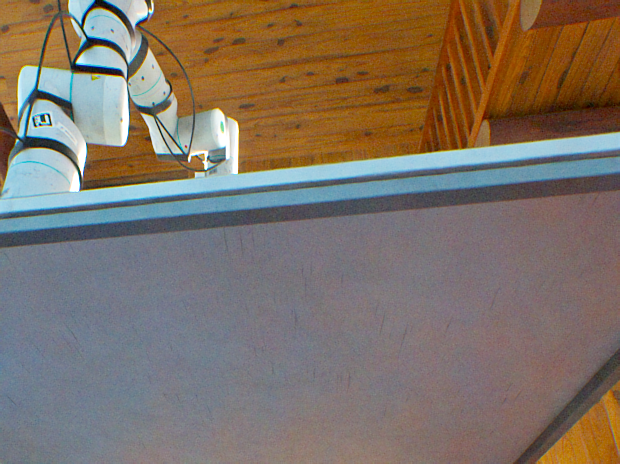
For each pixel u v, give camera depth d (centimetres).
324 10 332.3
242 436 151.9
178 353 115.5
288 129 370.8
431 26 330.9
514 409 131.7
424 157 73.7
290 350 112.8
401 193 73.2
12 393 134.5
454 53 294.3
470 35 263.0
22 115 100.3
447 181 72.7
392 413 136.1
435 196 73.3
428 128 345.0
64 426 150.7
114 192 80.6
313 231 83.5
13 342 114.2
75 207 81.2
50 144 93.8
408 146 366.6
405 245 85.4
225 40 346.4
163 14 342.3
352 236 84.1
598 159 70.2
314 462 166.9
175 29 346.0
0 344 115.1
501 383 121.2
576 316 99.3
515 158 71.1
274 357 115.4
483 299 96.1
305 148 376.2
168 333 109.1
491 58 236.8
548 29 212.1
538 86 232.0
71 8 123.4
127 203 80.1
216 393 130.5
